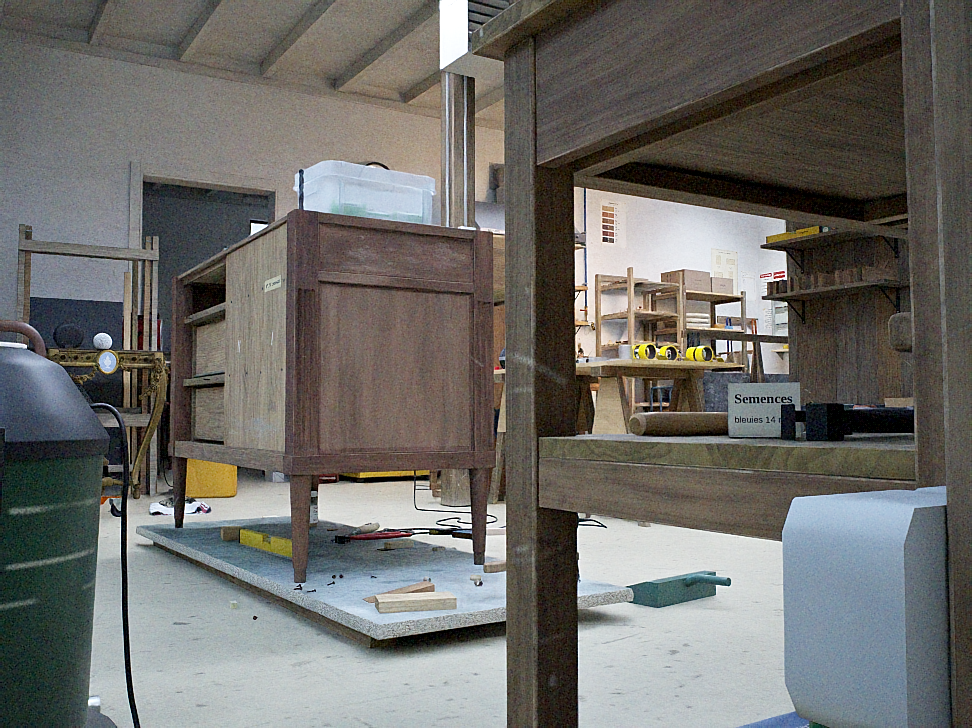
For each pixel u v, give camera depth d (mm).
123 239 6075
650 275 8452
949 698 288
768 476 535
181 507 3251
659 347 8129
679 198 864
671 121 637
